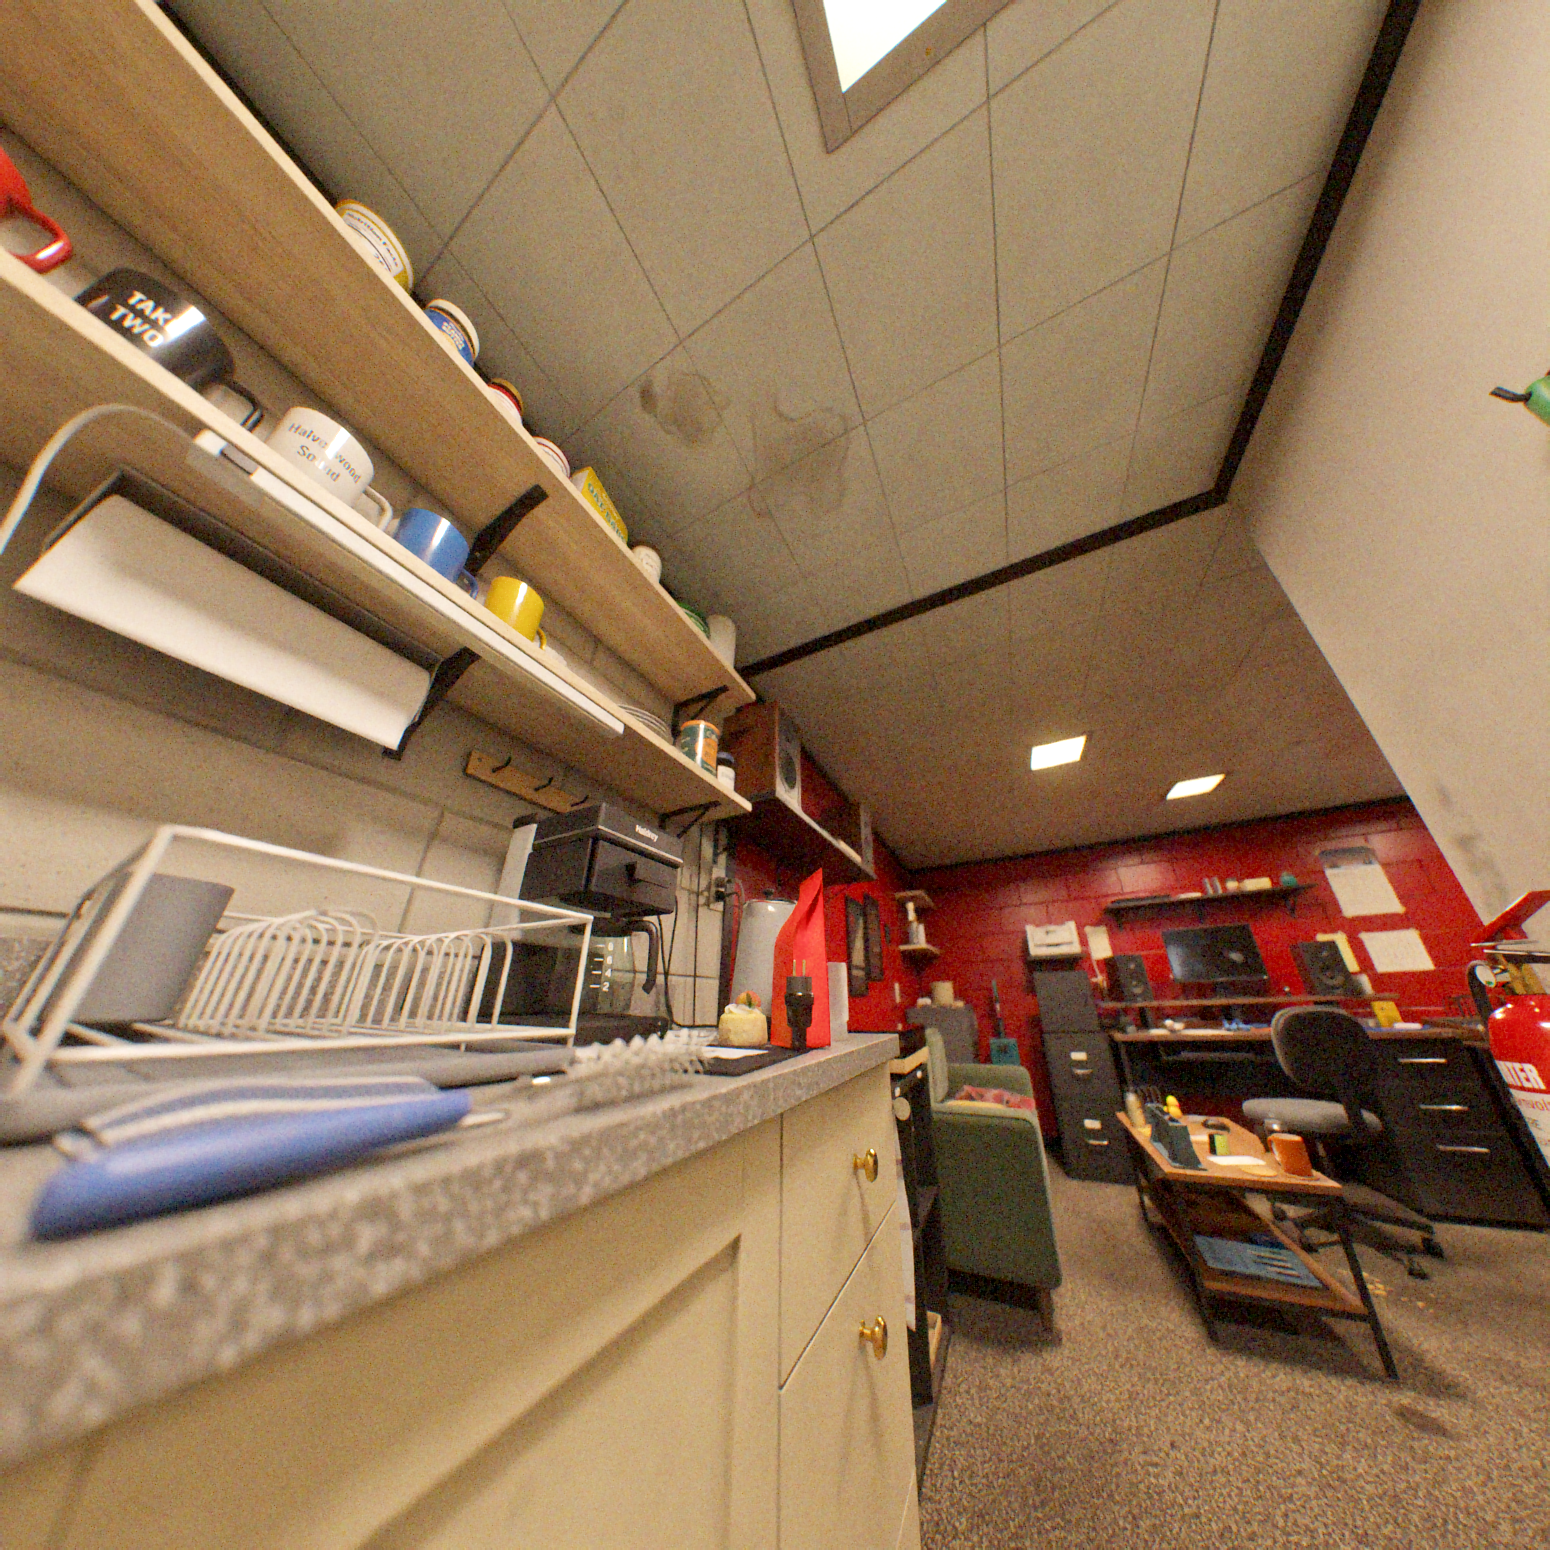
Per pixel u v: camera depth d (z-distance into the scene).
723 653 1.280
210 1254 0.109
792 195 0.670
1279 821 3.096
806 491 1.094
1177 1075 2.768
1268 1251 1.443
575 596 0.938
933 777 2.520
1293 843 3.016
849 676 1.733
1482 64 0.449
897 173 0.651
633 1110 0.254
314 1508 0.127
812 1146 0.470
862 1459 0.447
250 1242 0.116
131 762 0.415
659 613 0.985
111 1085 0.244
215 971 0.311
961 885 4.027
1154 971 3.148
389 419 0.635
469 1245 0.162
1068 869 3.656
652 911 0.743
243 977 0.449
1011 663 1.663
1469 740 0.606
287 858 0.244
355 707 0.499
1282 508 0.873
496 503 0.754
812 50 0.554
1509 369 0.485
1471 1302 1.351
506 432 0.657
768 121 0.608
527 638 0.647
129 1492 0.101
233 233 0.465
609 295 0.770
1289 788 2.697
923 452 1.012
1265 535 0.935
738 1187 0.346
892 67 0.565
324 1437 0.132
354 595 0.518
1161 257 0.723
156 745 0.431
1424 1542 0.763
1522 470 0.492
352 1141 0.150
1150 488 1.073
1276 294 0.756
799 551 1.244
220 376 0.399
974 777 2.524
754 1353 0.326
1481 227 0.482
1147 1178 2.382
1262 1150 1.586
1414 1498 0.835
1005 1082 2.581
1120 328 0.807
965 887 4.004
